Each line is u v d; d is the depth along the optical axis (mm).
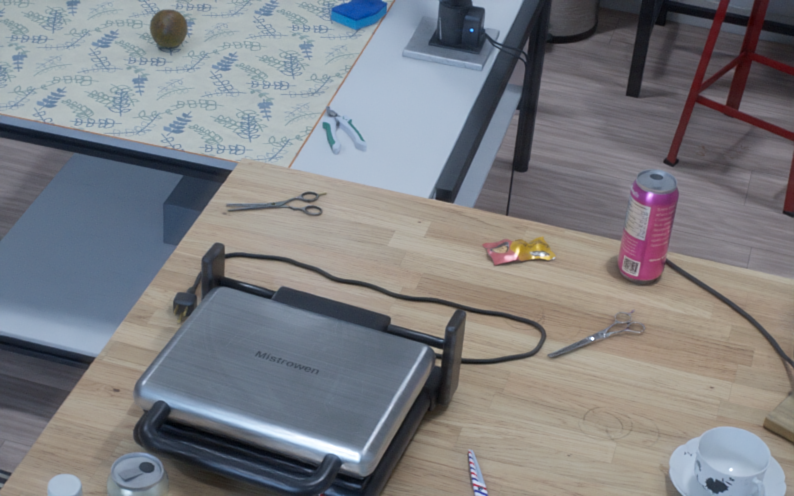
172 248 3431
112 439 1947
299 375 1901
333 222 2354
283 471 1863
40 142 2883
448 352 1970
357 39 3170
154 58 3054
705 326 2214
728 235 4037
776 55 4847
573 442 2002
